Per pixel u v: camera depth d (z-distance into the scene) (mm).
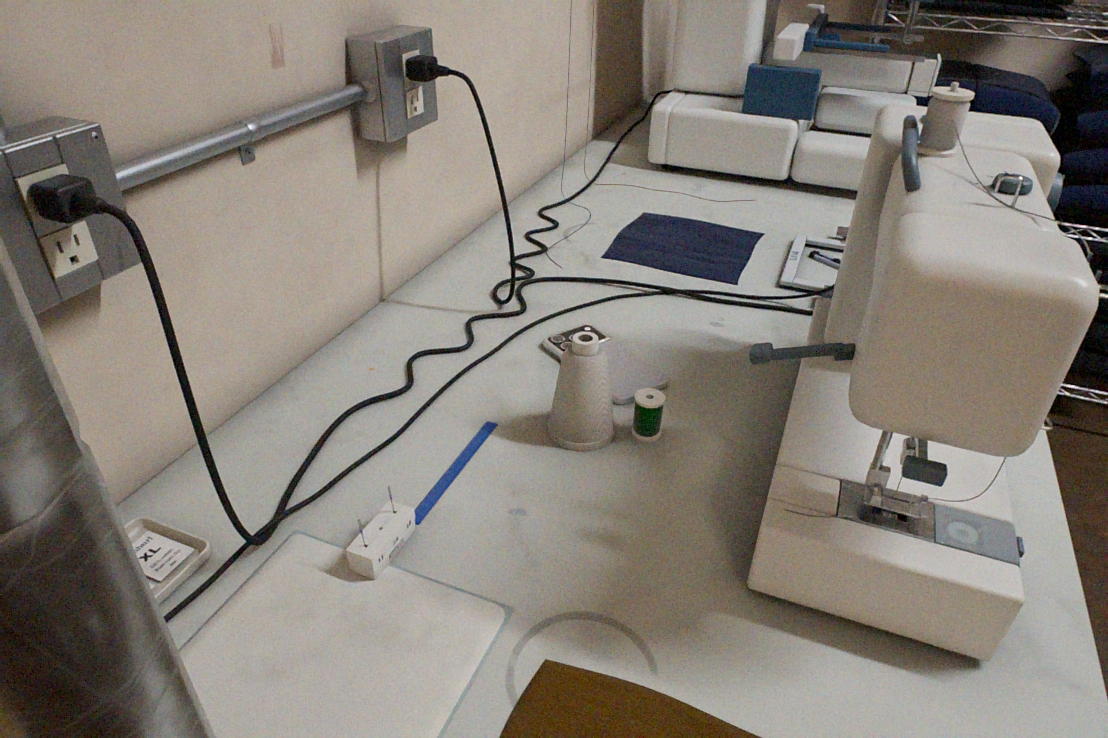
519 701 481
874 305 427
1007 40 1945
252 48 655
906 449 500
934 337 406
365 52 765
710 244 1103
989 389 409
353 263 869
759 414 750
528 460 685
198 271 656
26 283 470
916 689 493
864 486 555
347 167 818
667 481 663
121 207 521
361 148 834
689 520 623
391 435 713
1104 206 1687
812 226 1170
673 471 675
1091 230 1841
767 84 1242
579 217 1187
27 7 473
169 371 651
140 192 583
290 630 525
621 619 538
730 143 1303
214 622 529
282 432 714
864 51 1249
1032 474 677
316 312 825
